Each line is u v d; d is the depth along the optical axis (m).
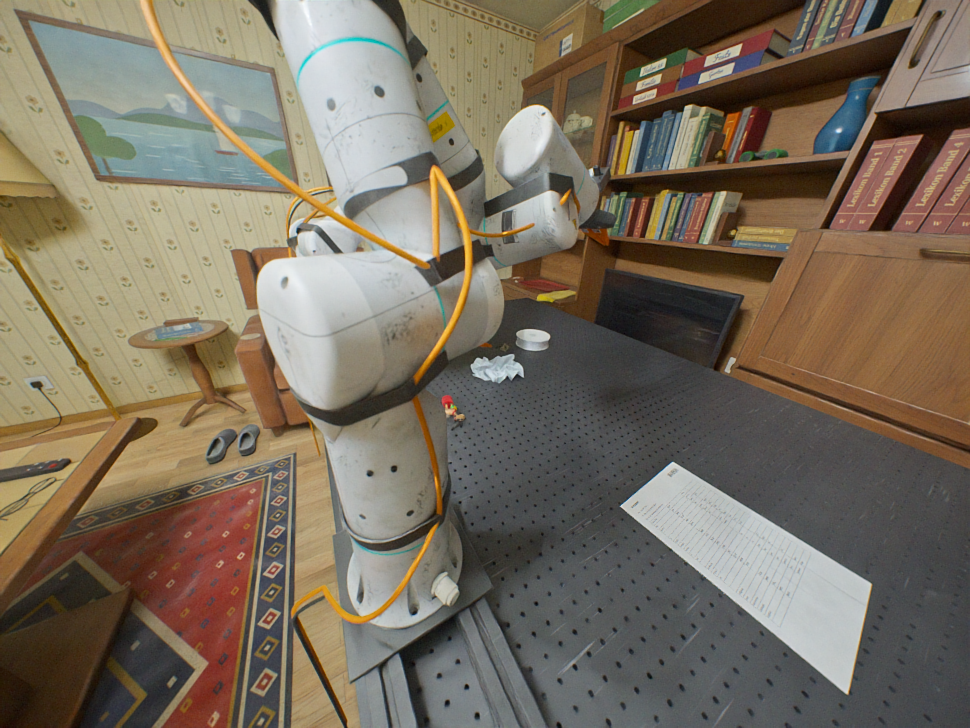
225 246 1.900
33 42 1.322
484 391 0.924
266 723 0.823
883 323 0.840
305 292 0.181
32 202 1.496
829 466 0.688
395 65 0.242
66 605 1.048
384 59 0.235
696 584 0.456
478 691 0.347
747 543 0.516
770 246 1.144
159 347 1.582
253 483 1.519
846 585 0.463
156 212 1.703
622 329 1.833
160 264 1.794
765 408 0.892
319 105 0.237
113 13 1.395
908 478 0.664
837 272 0.895
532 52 2.299
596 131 1.621
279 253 1.943
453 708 0.334
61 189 1.520
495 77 2.246
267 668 0.919
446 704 0.345
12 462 0.879
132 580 1.120
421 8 1.893
